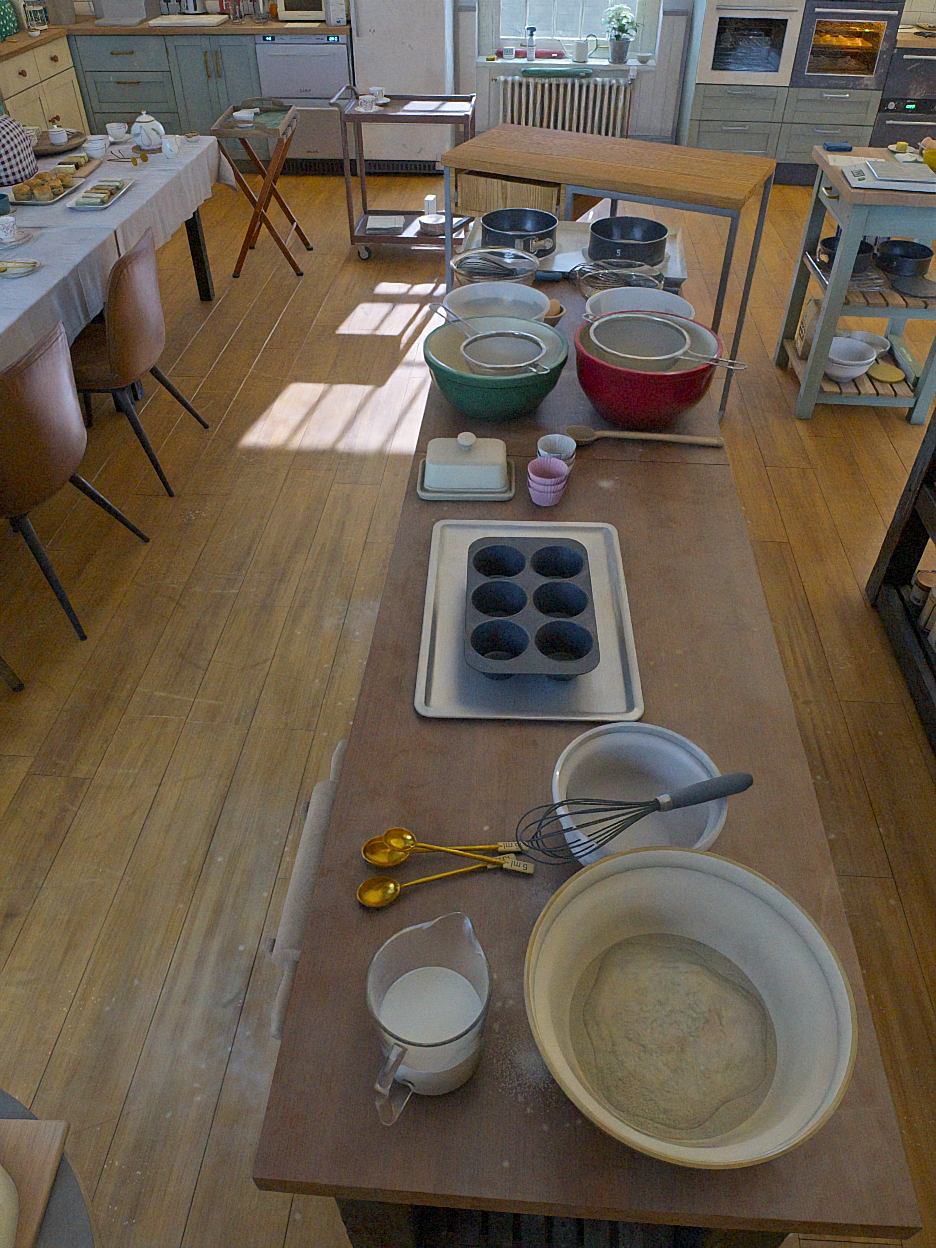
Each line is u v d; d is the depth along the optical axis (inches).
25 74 201.50
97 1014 71.08
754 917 32.85
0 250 117.44
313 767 89.96
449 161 118.02
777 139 227.26
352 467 131.44
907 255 142.19
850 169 123.12
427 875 38.70
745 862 39.17
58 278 109.90
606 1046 31.26
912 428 140.53
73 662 101.04
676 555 55.52
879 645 103.34
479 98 245.37
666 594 52.73
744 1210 29.17
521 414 66.82
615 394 63.04
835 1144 30.65
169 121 233.31
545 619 47.98
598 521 58.18
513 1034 33.58
